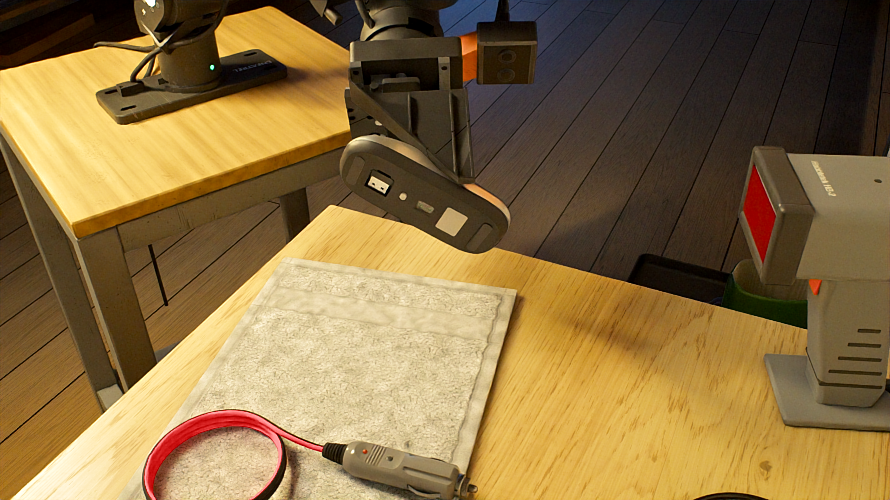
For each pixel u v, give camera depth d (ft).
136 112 2.605
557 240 5.448
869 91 7.237
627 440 1.606
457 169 1.573
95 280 2.262
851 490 1.501
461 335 1.844
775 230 1.352
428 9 1.837
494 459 1.572
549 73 7.661
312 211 5.785
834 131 6.637
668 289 4.985
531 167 6.241
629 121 6.838
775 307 3.071
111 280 2.293
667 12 8.936
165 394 1.727
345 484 1.513
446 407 1.666
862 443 1.590
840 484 1.512
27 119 2.645
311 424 1.634
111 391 3.759
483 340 1.829
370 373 1.749
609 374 1.755
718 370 1.759
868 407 1.640
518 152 6.435
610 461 1.564
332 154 2.563
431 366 1.764
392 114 1.651
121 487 1.532
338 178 6.151
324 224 2.243
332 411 1.662
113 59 3.042
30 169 2.529
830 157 1.467
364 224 2.240
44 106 2.722
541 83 7.482
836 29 8.452
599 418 1.653
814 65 7.716
